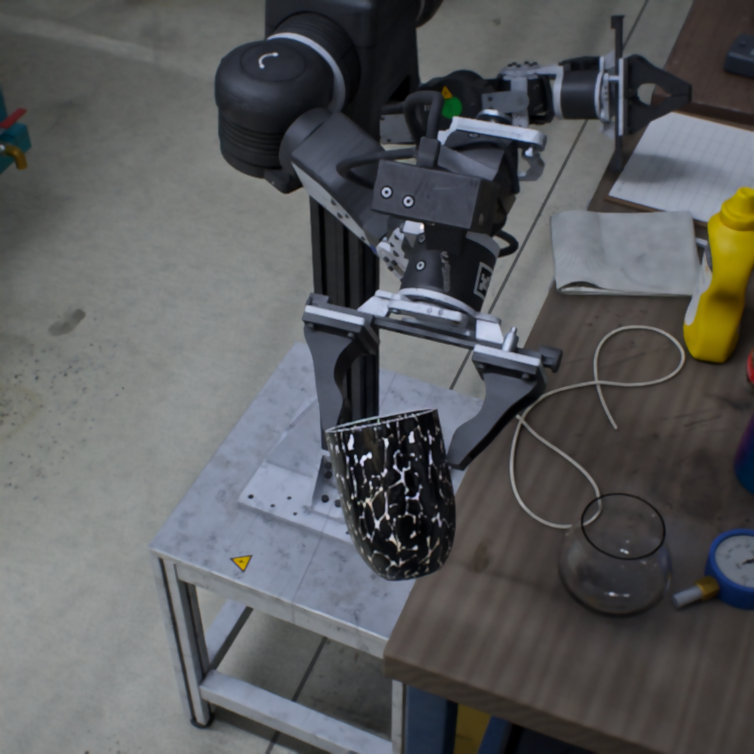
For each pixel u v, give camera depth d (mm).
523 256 2823
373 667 2057
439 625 1060
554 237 1430
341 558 1634
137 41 3505
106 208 2952
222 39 3514
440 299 777
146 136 3168
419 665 1033
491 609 1072
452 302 778
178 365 2570
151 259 2816
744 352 1301
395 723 1683
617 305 1354
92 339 2626
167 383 2532
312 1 1162
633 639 1050
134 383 2532
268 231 2889
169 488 2333
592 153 3113
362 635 1564
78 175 3047
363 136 1064
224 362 2576
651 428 1223
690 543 1122
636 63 1373
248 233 2884
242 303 2708
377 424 728
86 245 2852
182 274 2779
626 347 1306
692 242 1413
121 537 2251
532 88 1426
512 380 764
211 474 1738
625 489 1168
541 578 1095
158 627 2113
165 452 2398
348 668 2056
